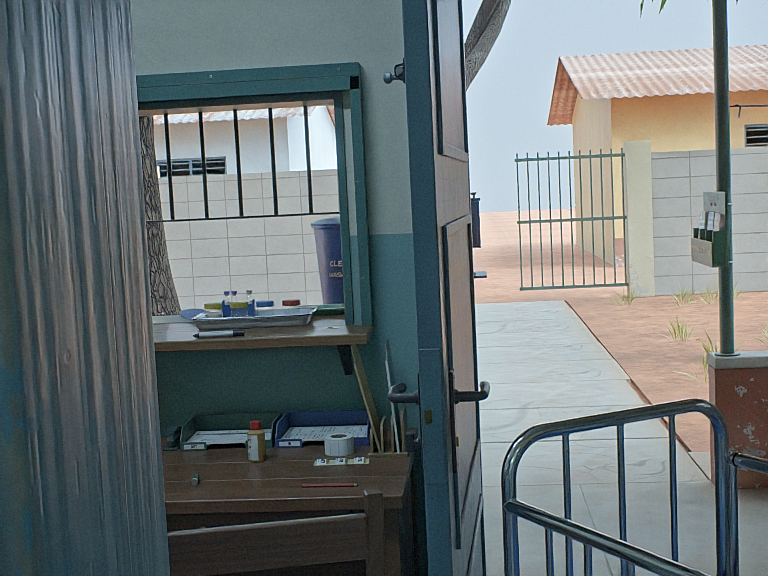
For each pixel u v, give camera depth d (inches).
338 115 108.07
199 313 123.35
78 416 4.00
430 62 67.57
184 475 95.46
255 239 512.20
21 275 3.55
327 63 107.92
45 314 3.74
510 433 237.97
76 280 4.04
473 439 98.36
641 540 163.34
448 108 82.64
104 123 5.85
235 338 103.98
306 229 509.78
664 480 195.16
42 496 3.65
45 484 3.68
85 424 4.07
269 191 509.57
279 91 106.76
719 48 182.34
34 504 3.58
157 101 109.42
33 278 3.65
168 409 112.51
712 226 184.38
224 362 111.56
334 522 70.33
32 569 3.56
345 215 108.92
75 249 4.04
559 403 267.59
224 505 87.10
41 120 3.77
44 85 3.81
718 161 184.38
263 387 111.47
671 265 497.53
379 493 70.94
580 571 151.65
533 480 199.47
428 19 67.29
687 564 152.30
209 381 111.88
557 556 158.19
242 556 69.55
